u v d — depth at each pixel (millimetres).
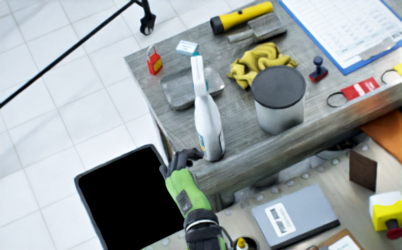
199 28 2267
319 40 2177
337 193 1977
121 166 2284
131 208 2430
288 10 2259
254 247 1903
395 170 1994
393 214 1850
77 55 3455
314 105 2056
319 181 2003
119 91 3305
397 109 2087
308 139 1990
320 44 2170
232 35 2177
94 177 2266
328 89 2080
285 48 2182
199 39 2242
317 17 2228
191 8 3535
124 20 3545
